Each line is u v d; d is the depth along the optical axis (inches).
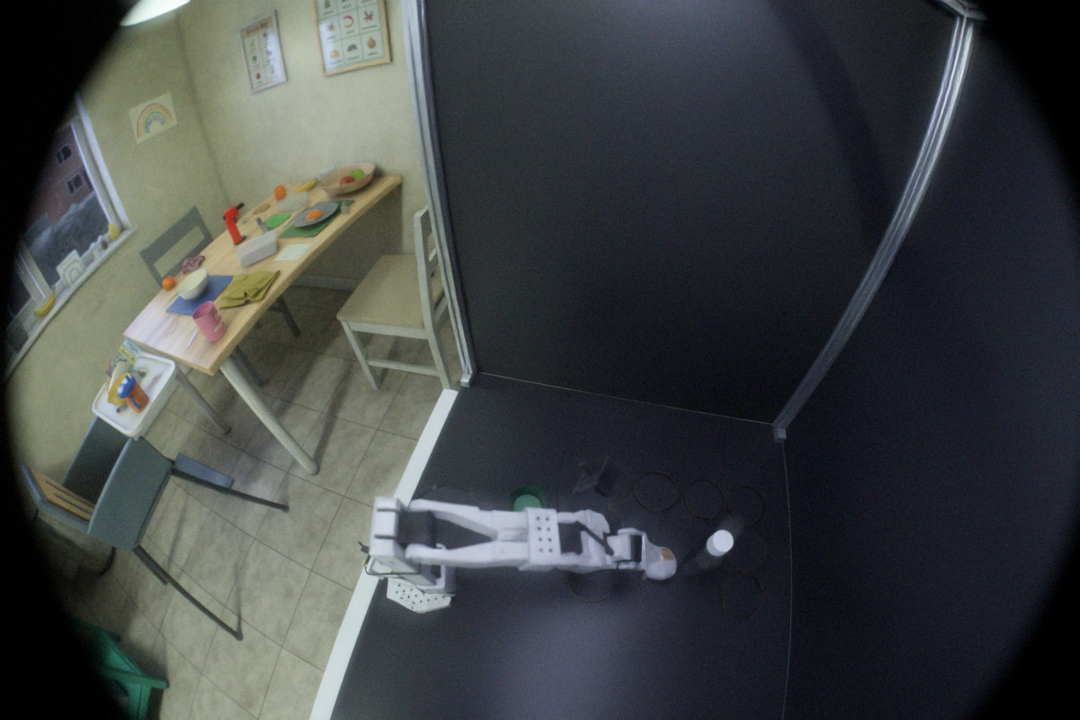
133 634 28.89
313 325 79.09
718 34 10.54
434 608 17.49
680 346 22.77
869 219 13.86
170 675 27.26
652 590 18.81
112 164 35.79
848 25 8.29
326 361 71.87
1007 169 6.07
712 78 11.95
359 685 14.43
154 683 23.22
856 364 17.10
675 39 11.16
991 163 6.82
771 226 15.92
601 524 15.21
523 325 24.43
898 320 13.66
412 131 55.74
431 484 22.91
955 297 9.76
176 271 52.47
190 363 32.31
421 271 45.51
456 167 17.37
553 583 19.18
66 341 33.97
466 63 13.38
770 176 14.23
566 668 16.05
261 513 49.64
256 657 34.40
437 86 14.32
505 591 18.80
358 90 50.51
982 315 8.23
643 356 24.08
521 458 24.34
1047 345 5.14
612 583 19.16
